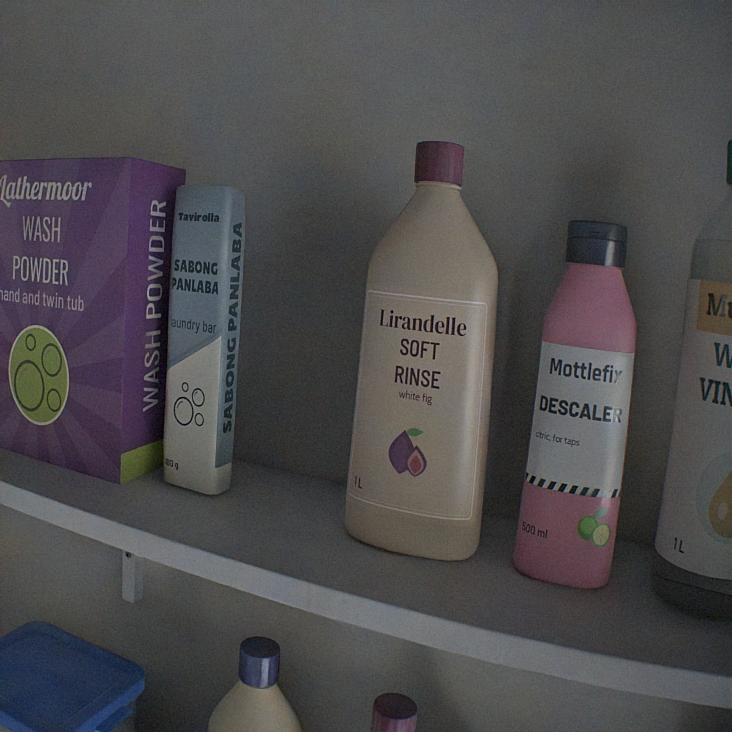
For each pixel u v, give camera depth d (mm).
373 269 490
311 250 634
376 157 600
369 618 418
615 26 498
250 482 619
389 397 481
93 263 579
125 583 744
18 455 632
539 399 447
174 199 617
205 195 555
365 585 435
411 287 470
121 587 768
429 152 468
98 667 711
